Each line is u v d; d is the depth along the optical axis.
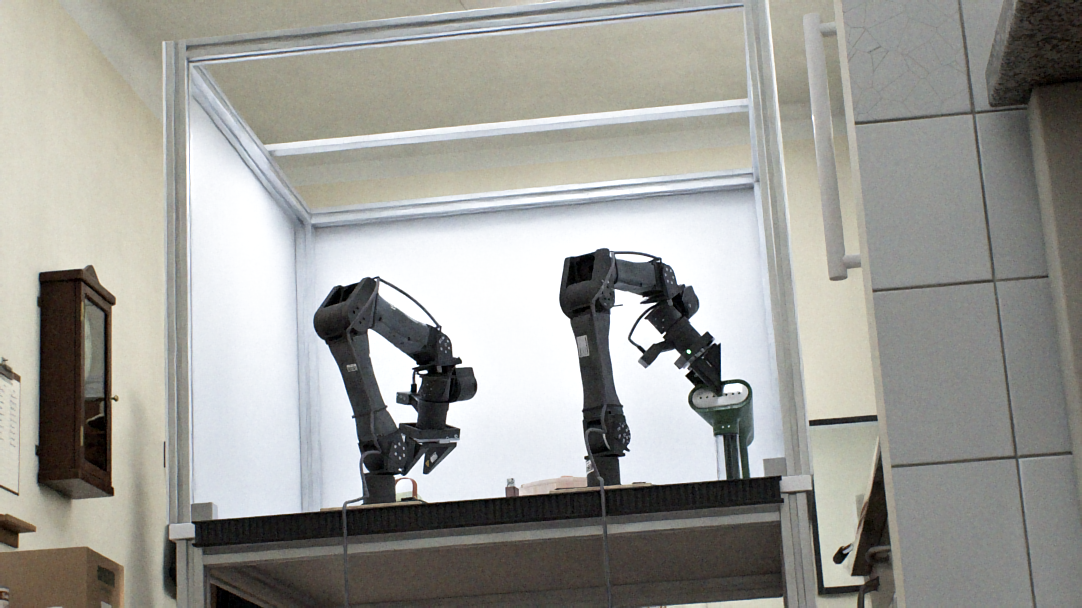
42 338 5.445
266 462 4.344
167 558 6.450
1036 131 1.614
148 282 6.506
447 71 6.855
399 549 3.540
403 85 6.953
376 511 3.521
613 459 3.610
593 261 3.739
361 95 7.019
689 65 6.927
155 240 6.627
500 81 6.969
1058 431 1.604
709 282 4.711
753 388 4.632
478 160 7.451
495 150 7.454
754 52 3.696
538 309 4.742
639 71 6.954
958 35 1.701
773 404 4.616
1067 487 1.592
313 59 6.690
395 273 4.808
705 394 3.871
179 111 3.800
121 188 6.303
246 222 4.355
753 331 4.667
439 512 3.507
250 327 4.308
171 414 3.643
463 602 4.520
